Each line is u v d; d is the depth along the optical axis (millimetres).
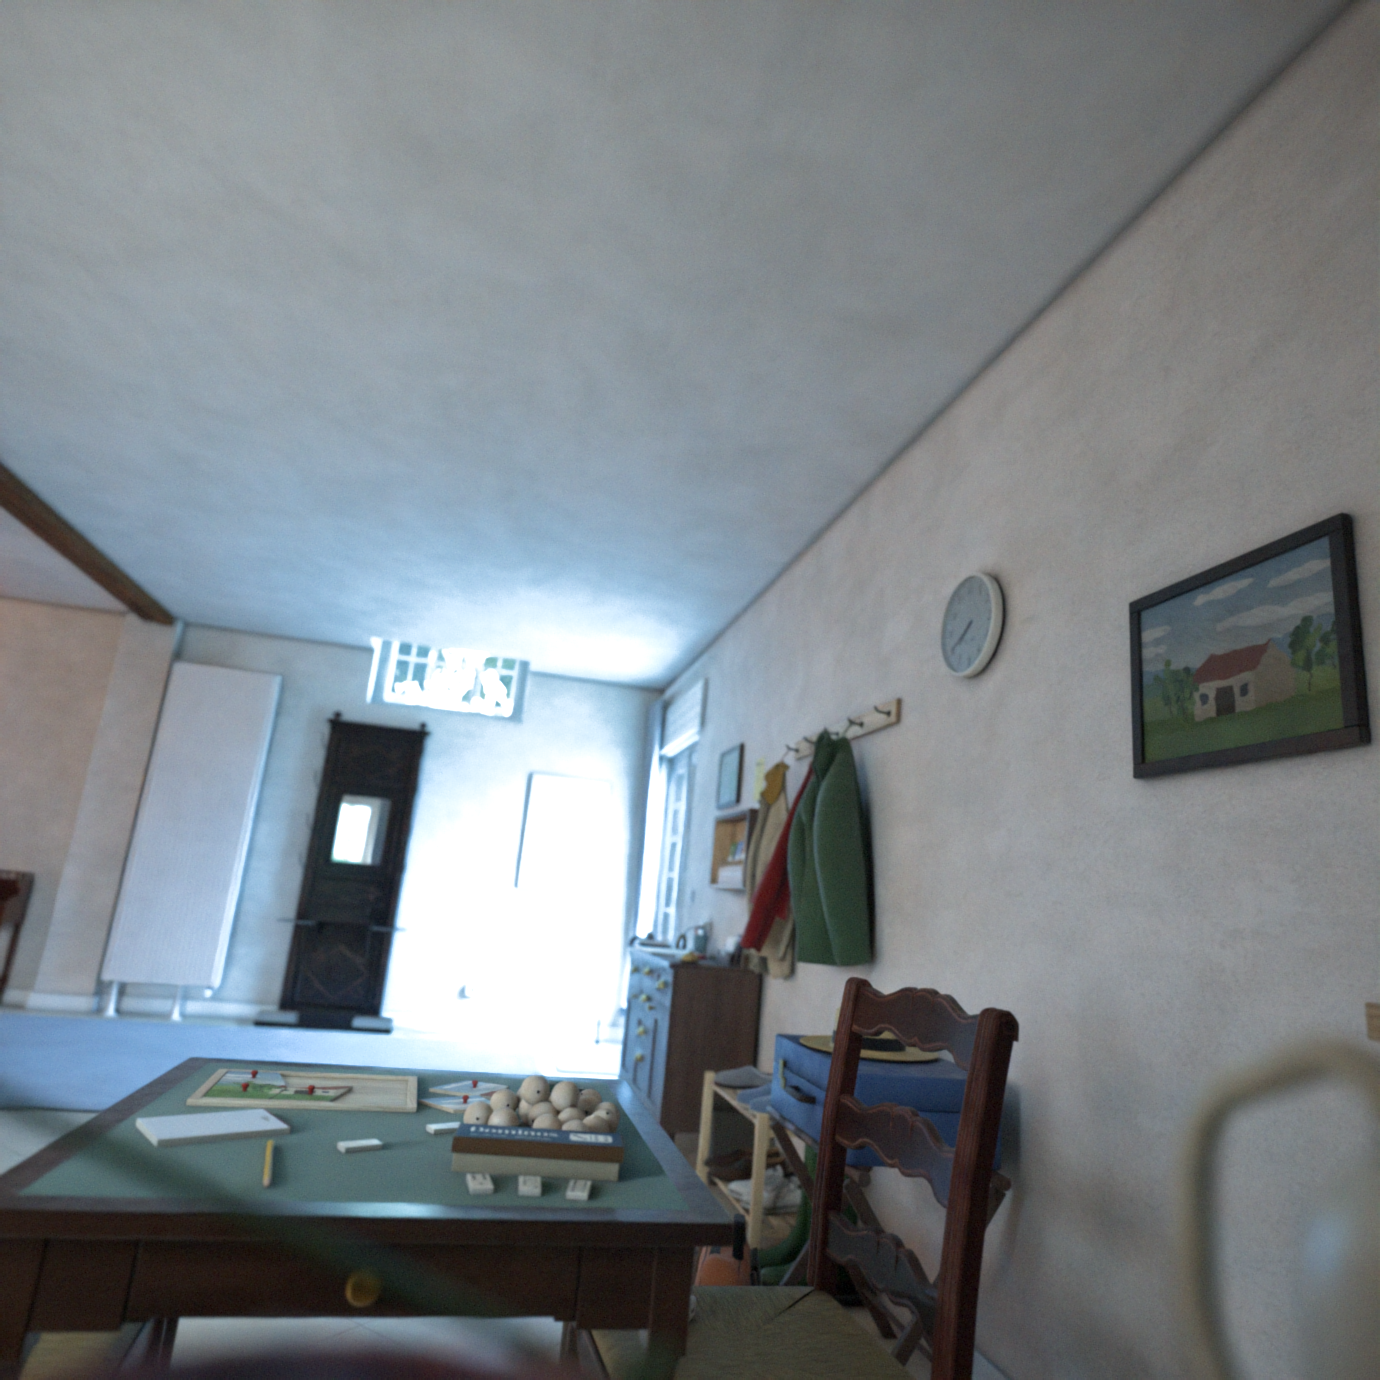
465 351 2931
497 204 2285
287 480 4042
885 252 2324
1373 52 1555
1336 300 1558
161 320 2918
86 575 5742
